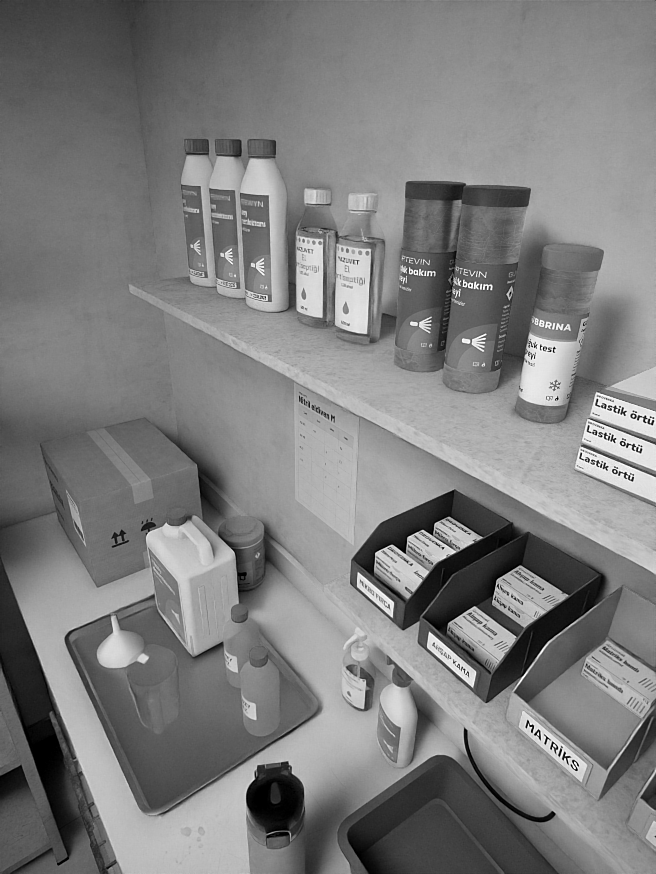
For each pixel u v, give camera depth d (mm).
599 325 660
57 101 1371
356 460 1122
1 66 1284
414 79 774
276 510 1470
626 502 447
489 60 681
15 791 1762
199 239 1046
